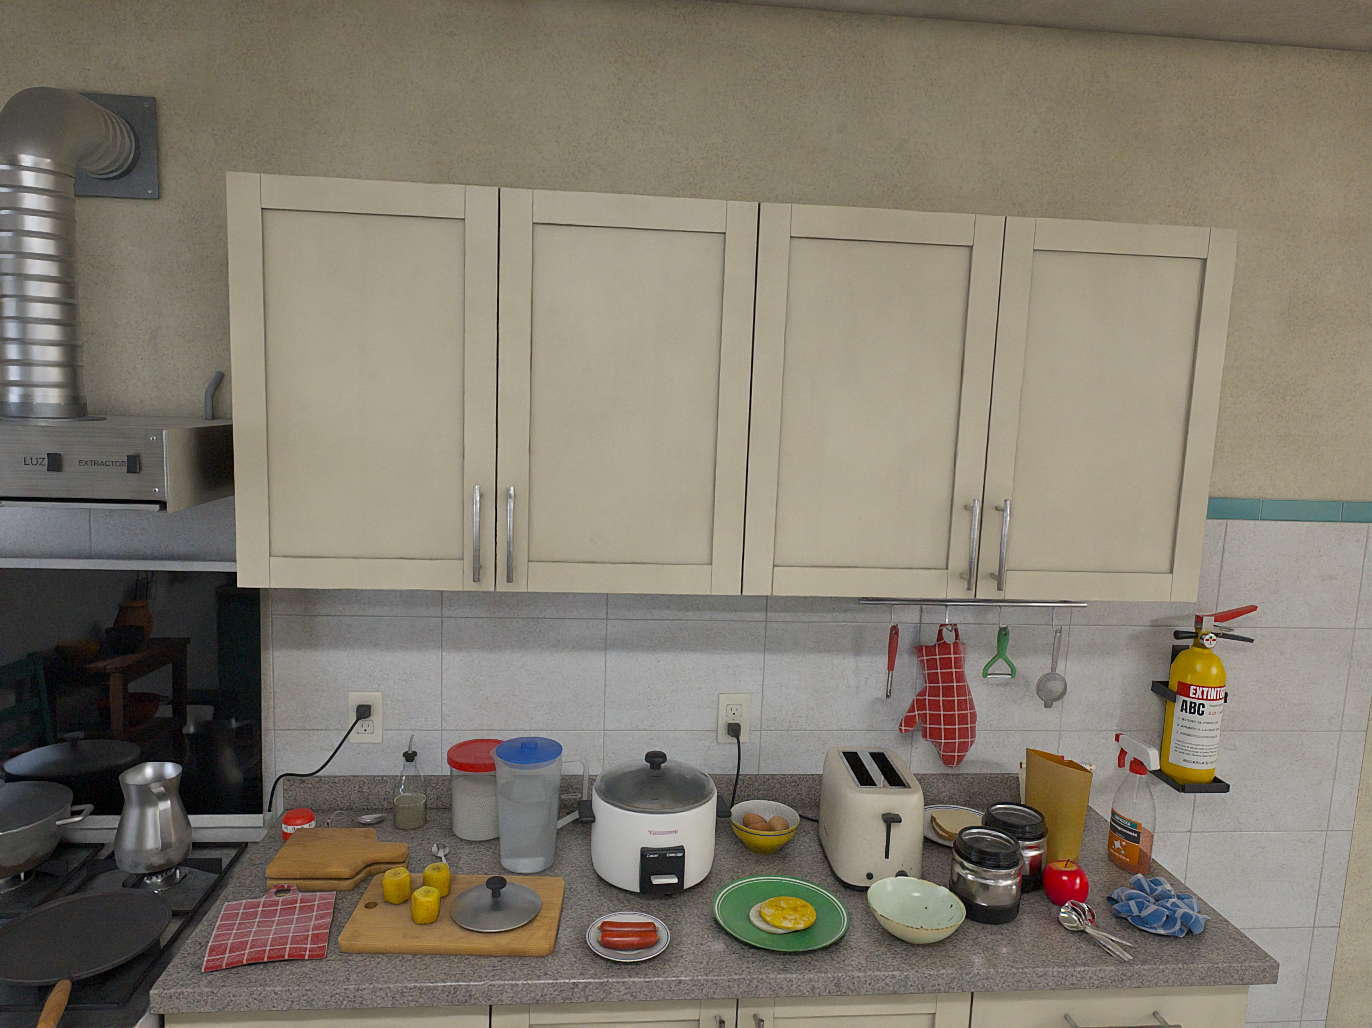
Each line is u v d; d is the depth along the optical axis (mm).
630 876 1638
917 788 1727
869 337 1641
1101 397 1695
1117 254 1662
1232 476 2082
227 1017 1423
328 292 1547
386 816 1945
